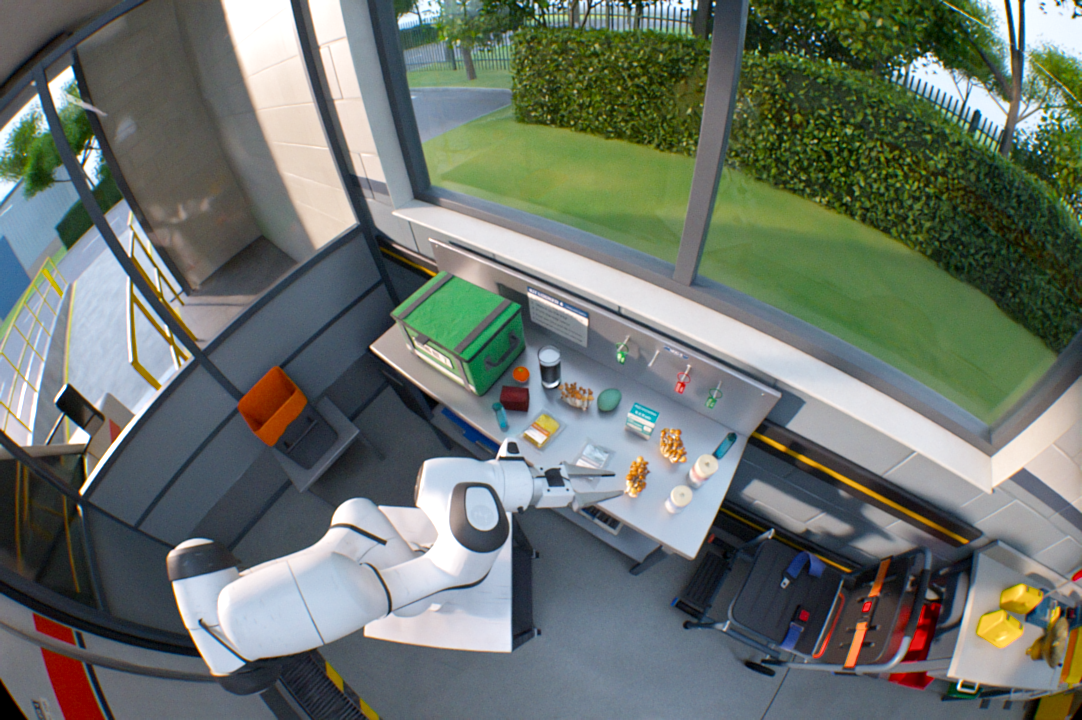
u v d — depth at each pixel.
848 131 2.891
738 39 0.483
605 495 0.659
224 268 3.310
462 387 1.125
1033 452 0.365
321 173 1.577
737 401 0.895
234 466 1.400
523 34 4.476
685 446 0.961
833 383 0.762
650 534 0.818
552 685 1.146
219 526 1.366
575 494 0.631
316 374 1.702
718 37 0.501
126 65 1.352
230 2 0.997
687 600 1.347
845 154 3.078
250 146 2.054
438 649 1.250
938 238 2.863
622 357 1.017
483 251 1.214
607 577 1.454
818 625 0.829
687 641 1.224
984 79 11.457
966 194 2.310
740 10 0.441
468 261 1.222
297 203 2.097
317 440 1.471
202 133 2.501
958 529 0.597
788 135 3.490
